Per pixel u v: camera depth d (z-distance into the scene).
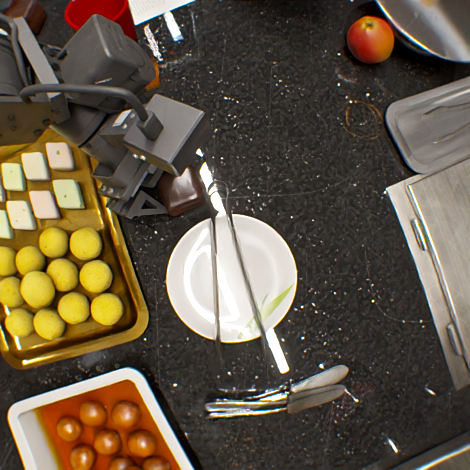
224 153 0.400
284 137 0.403
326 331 0.369
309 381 0.353
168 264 0.366
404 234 0.384
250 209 0.390
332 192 0.393
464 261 0.365
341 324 0.370
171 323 0.371
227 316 0.364
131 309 0.368
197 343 0.368
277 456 0.346
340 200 0.391
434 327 0.368
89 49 0.209
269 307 0.365
